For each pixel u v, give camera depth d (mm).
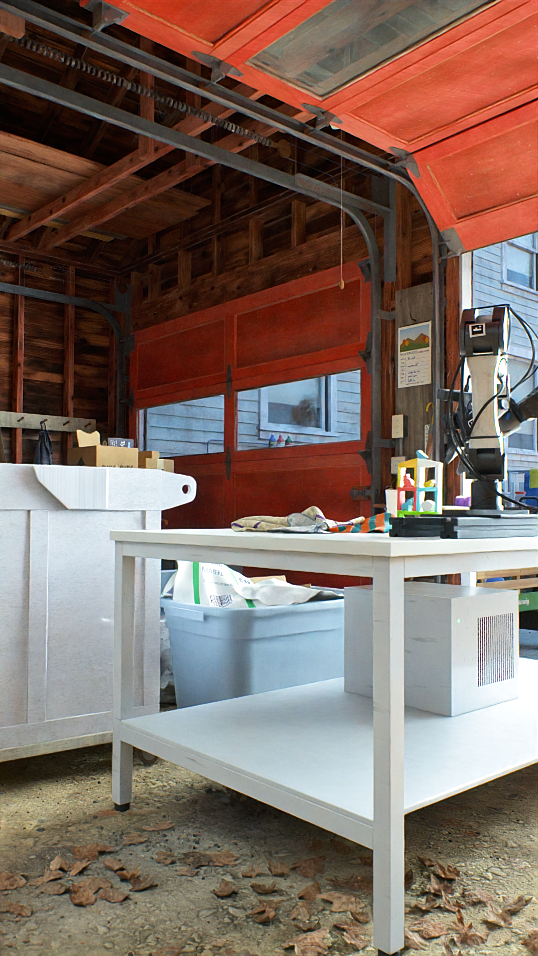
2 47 4500
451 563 1440
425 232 4107
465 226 3648
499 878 1620
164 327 5729
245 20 2600
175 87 5231
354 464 4260
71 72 4808
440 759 1670
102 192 4993
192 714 2032
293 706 2120
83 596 2221
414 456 3987
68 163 4565
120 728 1970
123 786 1971
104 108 3066
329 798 1440
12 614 2106
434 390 3767
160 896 1538
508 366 11030
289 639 2622
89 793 2097
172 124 5323
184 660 2685
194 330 5461
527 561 1612
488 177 3416
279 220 4993
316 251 4594
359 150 3455
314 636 2695
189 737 1825
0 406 5753
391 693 1320
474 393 1637
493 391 1625
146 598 2326
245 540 1601
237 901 1519
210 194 5573
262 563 1574
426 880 1609
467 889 1572
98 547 2251
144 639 2320
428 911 1485
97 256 6145
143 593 2328
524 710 2088
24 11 2461
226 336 5160
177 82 2813
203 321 5361
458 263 3831
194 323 5441
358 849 1756
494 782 2196
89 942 1373
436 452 3750
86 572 2228
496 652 2156
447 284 3879
